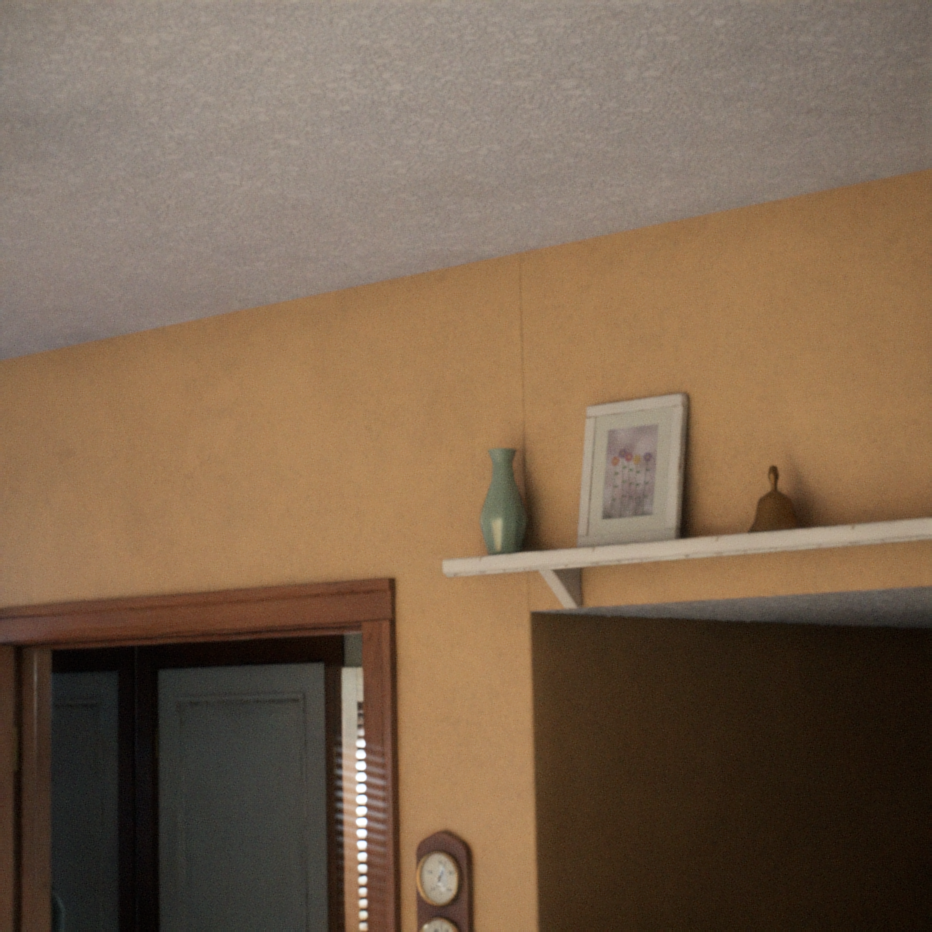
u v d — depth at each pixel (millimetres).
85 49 2154
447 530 3213
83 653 6205
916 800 4080
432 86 2312
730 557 2866
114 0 2008
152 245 3062
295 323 3477
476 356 3205
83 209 2835
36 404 3924
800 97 2382
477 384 3199
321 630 3427
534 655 3091
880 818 3947
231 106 2371
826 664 3831
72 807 6209
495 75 2277
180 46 2152
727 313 2905
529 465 3117
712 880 3434
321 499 3400
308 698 5593
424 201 2835
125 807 6019
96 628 3729
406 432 3288
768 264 2867
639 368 2997
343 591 3324
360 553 3331
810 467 2794
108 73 2237
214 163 2615
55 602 3834
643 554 2841
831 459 2774
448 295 3255
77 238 3006
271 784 5659
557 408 3091
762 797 3593
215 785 5806
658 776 3332
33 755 3940
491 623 3138
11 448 3963
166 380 3681
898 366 2719
